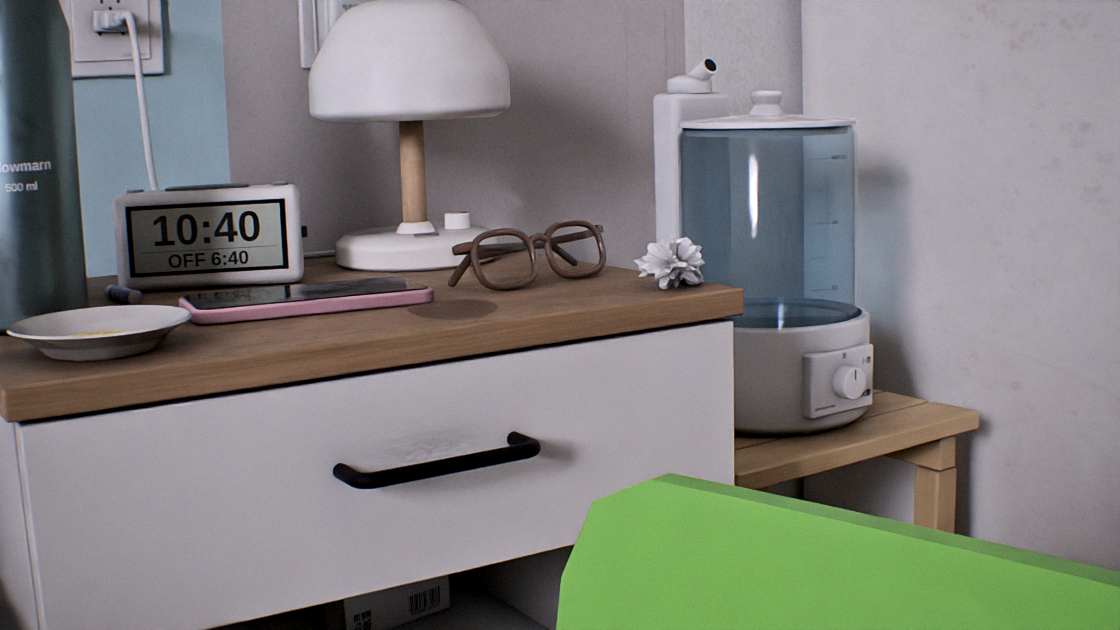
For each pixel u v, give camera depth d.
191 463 0.672
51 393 0.626
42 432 0.628
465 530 0.765
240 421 0.684
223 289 0.922
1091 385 1.115
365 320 0.774
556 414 0.790
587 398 0.800
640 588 0.389
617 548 0.395
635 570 0.391
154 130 1.050
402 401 0.733
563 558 1.045
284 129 1.110
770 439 1.089
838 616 0.343
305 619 1.108
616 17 1.276
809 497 1.450
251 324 0.772
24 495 0.636
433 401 0.744
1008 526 1.211
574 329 0.786
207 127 1.074
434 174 1.191
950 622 0.320
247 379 0.680
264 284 0.941
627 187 1.306
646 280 0.899
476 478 0.765
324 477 0.713
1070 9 1.088
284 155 1.113
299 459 0.704
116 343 0.664
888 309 1.317
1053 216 1.131
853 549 0.341
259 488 0.693
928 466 1.156
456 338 0.744
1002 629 0.309
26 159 0.740
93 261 1.036
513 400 0.772
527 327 0.768
